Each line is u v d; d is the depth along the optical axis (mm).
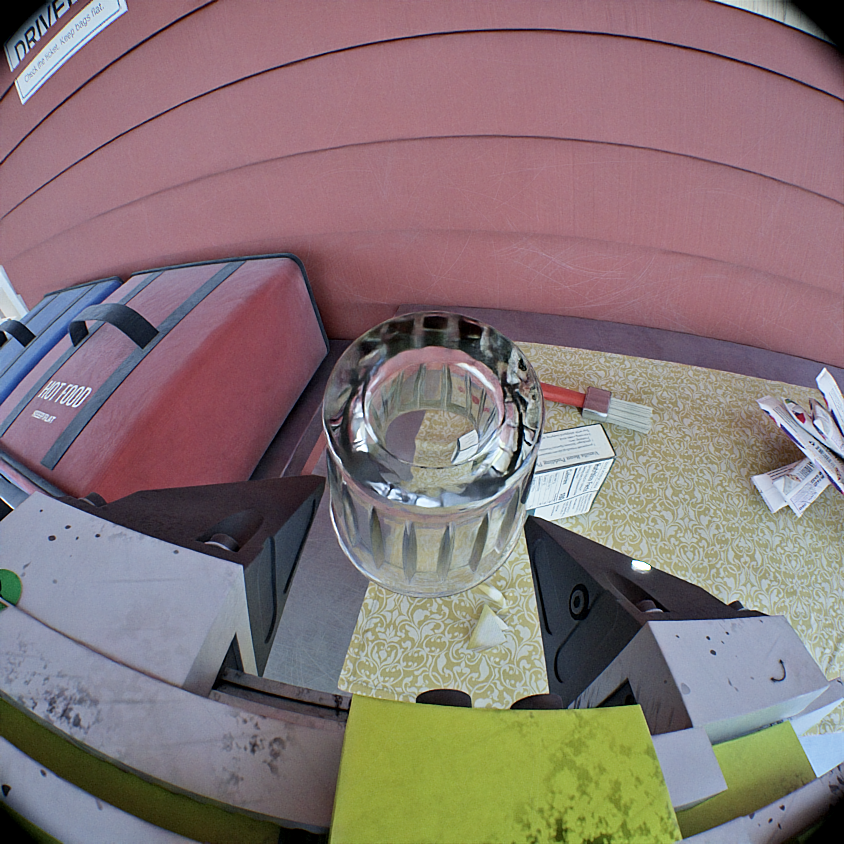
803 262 334
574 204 408
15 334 505
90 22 261
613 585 75
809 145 233
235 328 419
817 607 220
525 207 430
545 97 321
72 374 404
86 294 620
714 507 307
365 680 258
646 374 431
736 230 352
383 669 263
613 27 236
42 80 327
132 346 416
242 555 55
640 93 284
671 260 422
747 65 210
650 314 484
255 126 413
